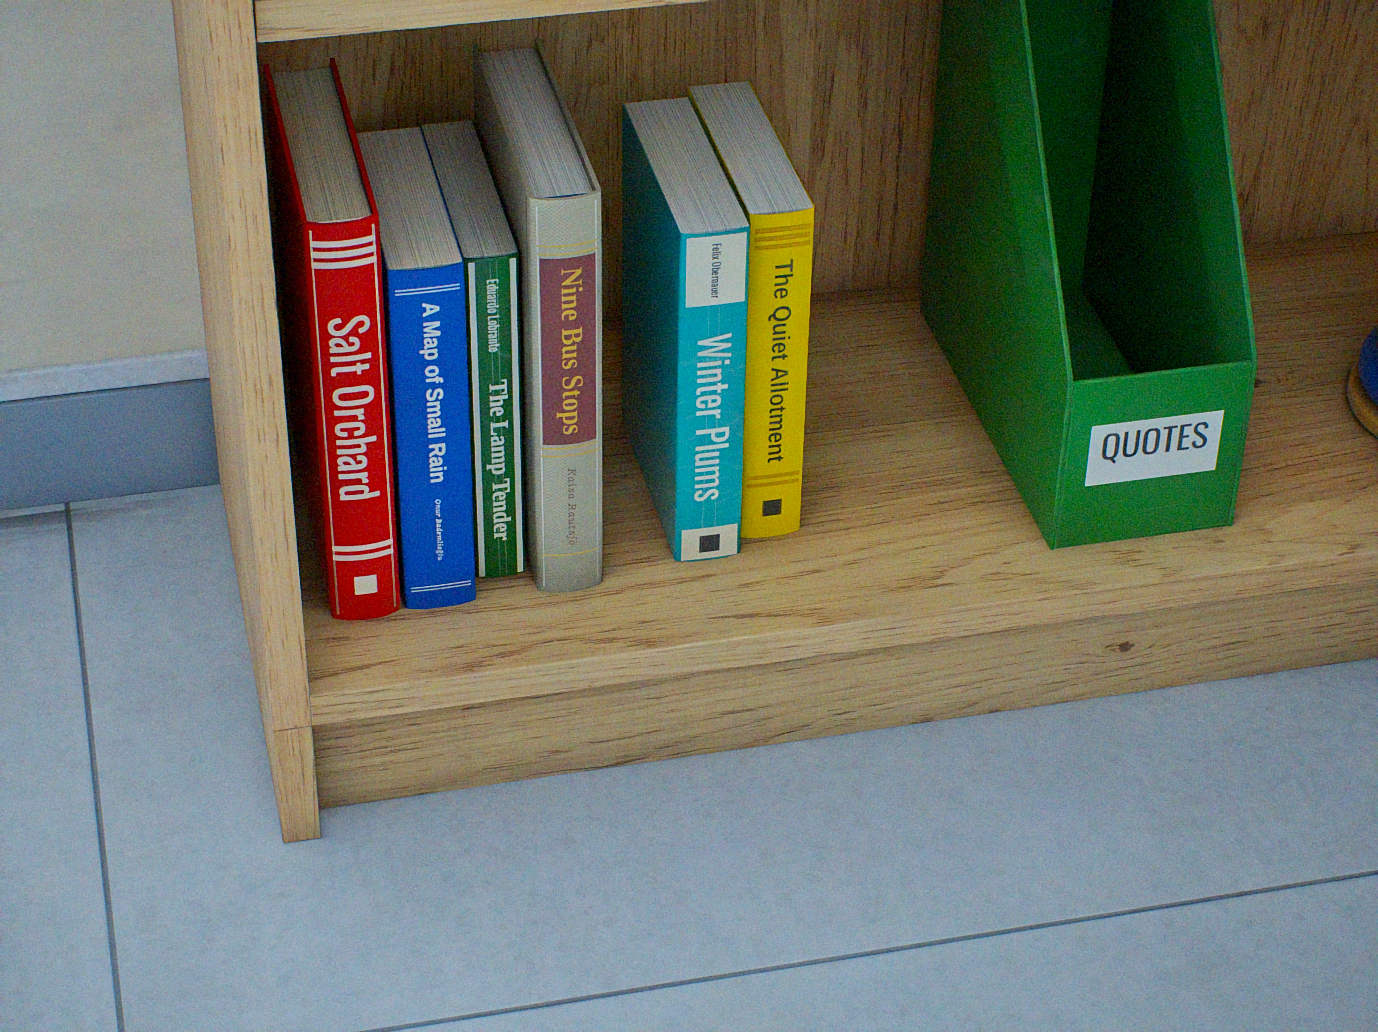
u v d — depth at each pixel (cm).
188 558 154.0
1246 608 144.6
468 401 130.7
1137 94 147.6
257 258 117.5
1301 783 141.0
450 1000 128.6
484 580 138.6
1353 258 163.3
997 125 140.9
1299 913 133.8
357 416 129.2
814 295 159.4
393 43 144.7
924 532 142.2
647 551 140.6
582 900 133.8
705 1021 127.9
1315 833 138.2
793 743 142.8
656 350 138.0
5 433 154.2
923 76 152.9
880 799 139.7
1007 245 141.7
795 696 141.1
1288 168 161.9
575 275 127.5
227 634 148.9
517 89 133.6
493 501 136.1
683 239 129.2
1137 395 136.7
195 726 143.2
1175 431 138.5
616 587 138.3
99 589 151.7
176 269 151.8
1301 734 143.9
